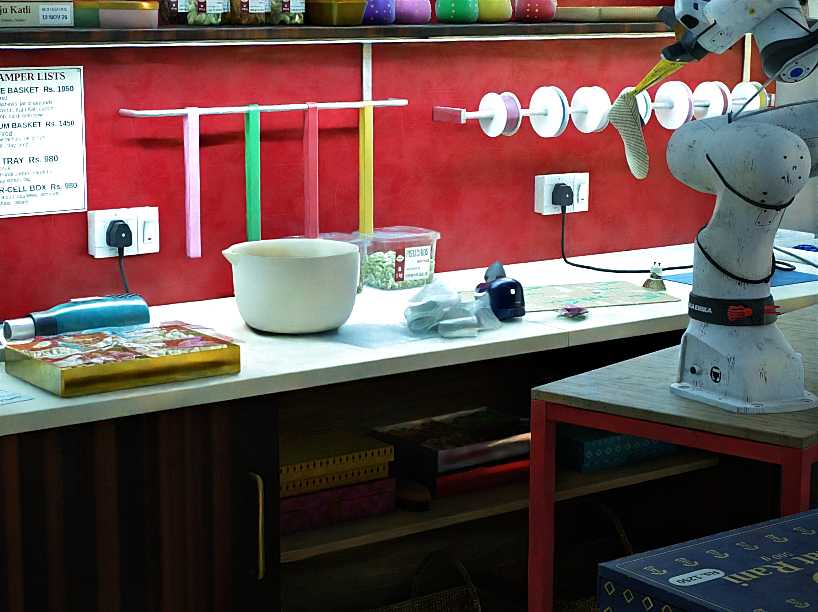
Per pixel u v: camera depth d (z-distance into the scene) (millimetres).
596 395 2470
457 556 3789
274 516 2747
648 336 3716
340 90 3423
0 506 2464
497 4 3431
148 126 3185
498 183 3697
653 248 3994
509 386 3806
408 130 3536
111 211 3126
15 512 2479
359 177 3419
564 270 3679
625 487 3825
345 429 3297
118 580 2596
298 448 3160
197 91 3234
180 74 3208
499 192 3702
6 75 3006
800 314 3090
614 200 3905
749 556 1716
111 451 2556
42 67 3043
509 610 3455
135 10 2870
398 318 3133
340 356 2815
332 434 3260
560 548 3727
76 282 3145
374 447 3169
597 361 3856
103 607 2587
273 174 3360
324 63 3392
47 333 2819
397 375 3617
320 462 3087
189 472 2641
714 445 2331
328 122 3417
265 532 2741
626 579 1660
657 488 3742
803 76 3120
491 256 3716
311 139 3320
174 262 3259
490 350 2936
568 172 3810
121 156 3161
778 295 3390
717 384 2436
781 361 2403
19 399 2510
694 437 2349
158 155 3206
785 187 2355
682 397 2461
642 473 3457
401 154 3534
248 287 2951
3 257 3054
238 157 3308
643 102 3744
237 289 2984
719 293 2447
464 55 3593
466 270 3674
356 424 3573
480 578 3838
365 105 3383
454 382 3711
